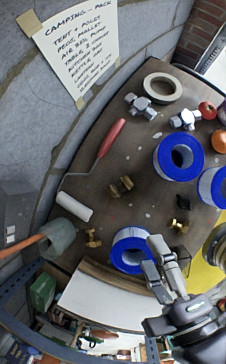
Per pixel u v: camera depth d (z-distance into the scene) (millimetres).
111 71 270
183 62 680
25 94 107
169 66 382
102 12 73
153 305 278
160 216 378
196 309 63
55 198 365
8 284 128
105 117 371
